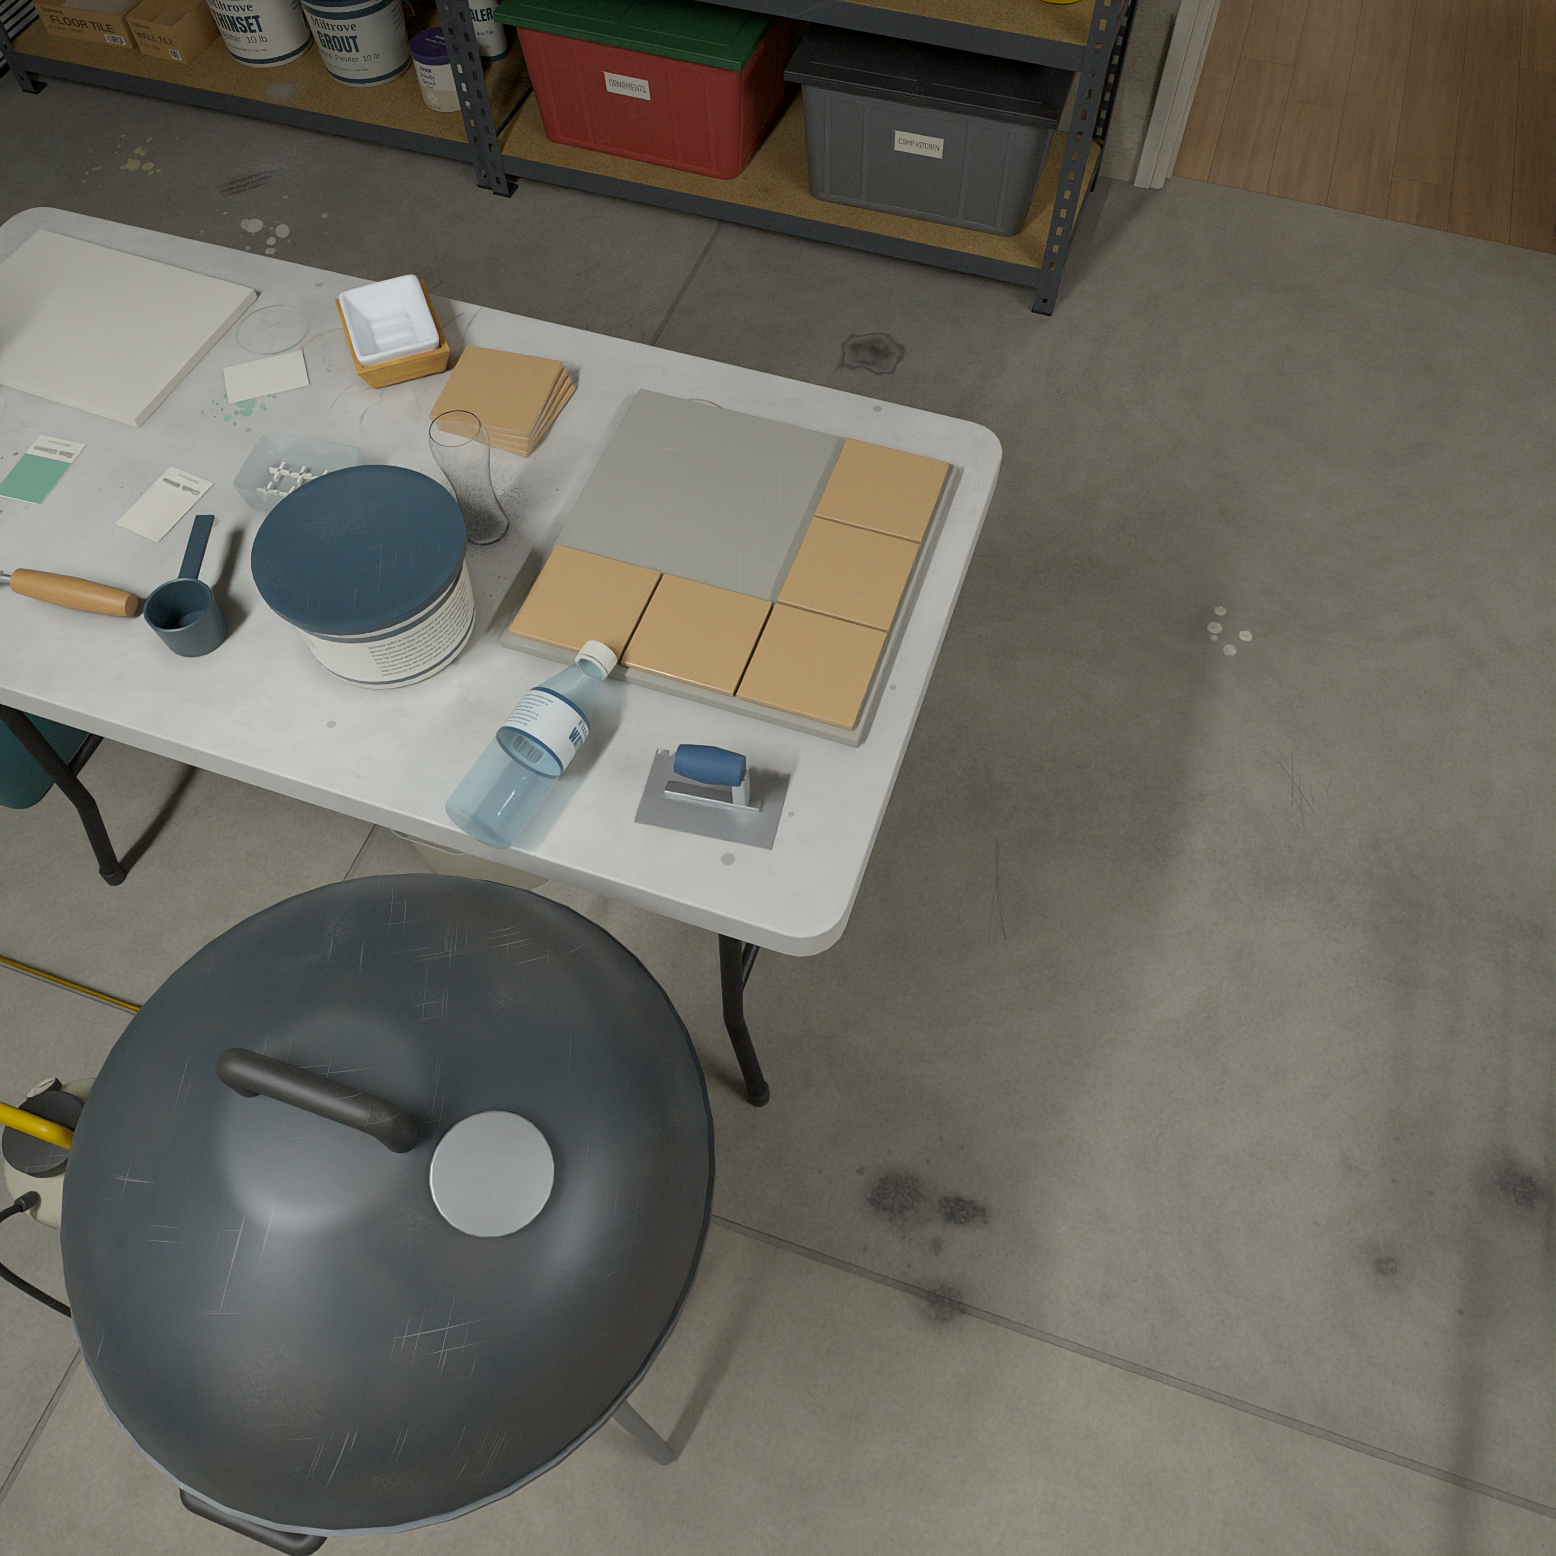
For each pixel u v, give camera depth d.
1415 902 1.834
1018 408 2.345
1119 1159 1.649
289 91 2.698
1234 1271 1.578
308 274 1.424
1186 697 2.017
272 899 1.841
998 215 2.398
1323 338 2.441
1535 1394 1.504
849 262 2.556
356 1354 0.766
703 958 1.793
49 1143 1.390
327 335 1.372
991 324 2.461
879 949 1.799
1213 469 2.266
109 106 2.844
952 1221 1.610
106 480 1.266
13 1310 1.556
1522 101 2.844
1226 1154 1.652
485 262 2.559
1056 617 2.098
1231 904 1.833
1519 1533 1.431
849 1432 1.488
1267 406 2.347
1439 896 1.839
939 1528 1.438
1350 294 2.507
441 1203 0.785
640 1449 1.479
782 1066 1.713
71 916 1.827
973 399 2.357
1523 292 2.511
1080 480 2.253
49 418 1.310
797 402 1.318
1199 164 2.721
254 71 2.737
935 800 1.922
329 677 1.142
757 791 1.080
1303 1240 1.596
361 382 1.335
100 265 1.415
